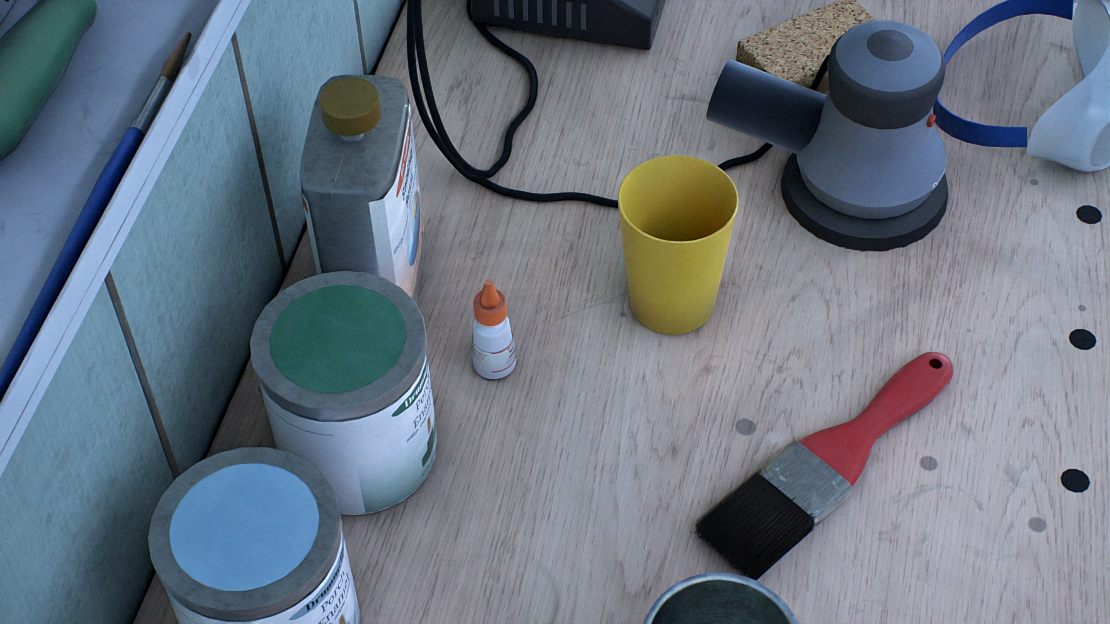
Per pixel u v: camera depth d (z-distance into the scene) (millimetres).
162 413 1056
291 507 959
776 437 1131
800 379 1161
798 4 1405
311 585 934
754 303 1204
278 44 1148
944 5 1401
